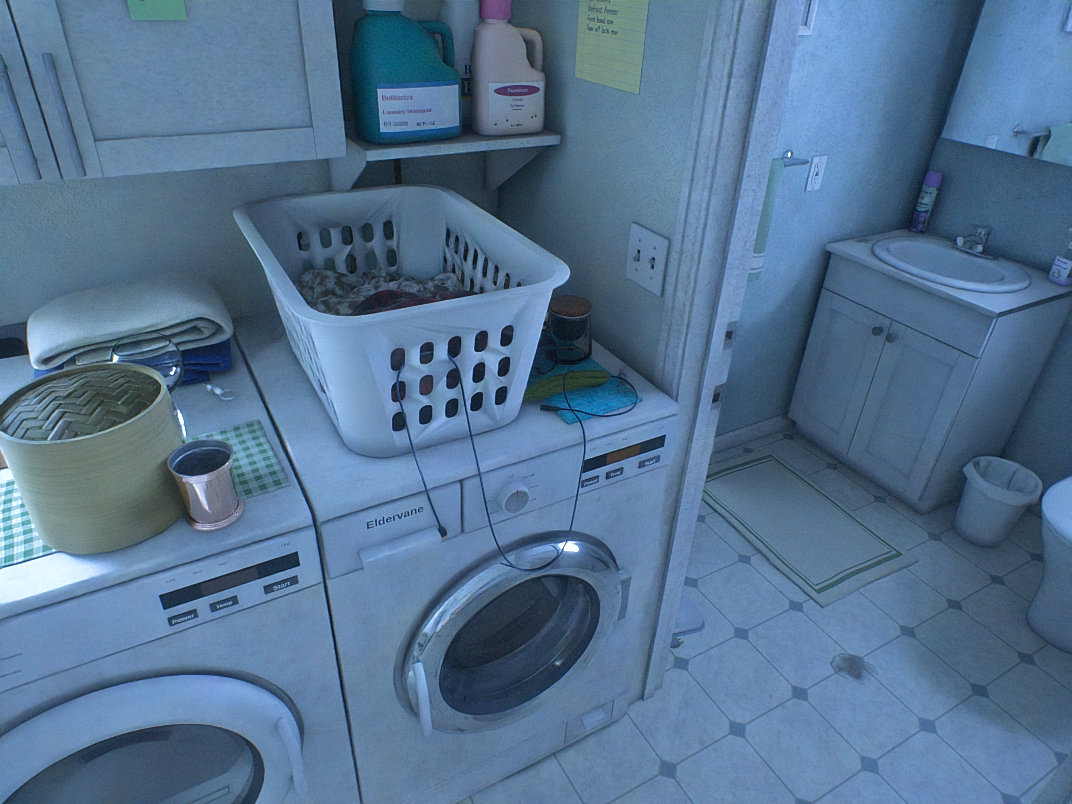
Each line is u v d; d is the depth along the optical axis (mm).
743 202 1196
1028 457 2603
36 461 867
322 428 1223
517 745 1646
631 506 1414
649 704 1896
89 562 941
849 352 2622
